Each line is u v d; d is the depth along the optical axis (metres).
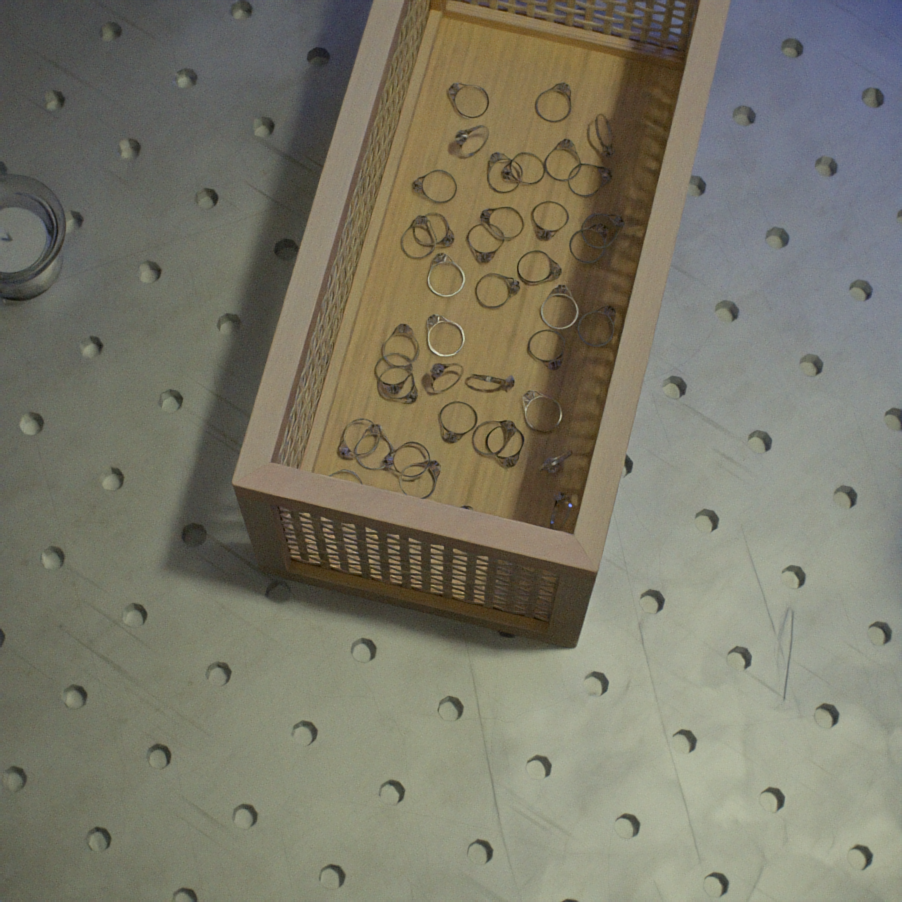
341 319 1.139
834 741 1.093
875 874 1.074
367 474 1.124
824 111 1.194
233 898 1.069
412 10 1.123
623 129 1.181
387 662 1.104
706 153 1.186
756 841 1.079
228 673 1.114
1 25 1.208
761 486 1.132
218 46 1.204
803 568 1.119
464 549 0.972
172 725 1.094
